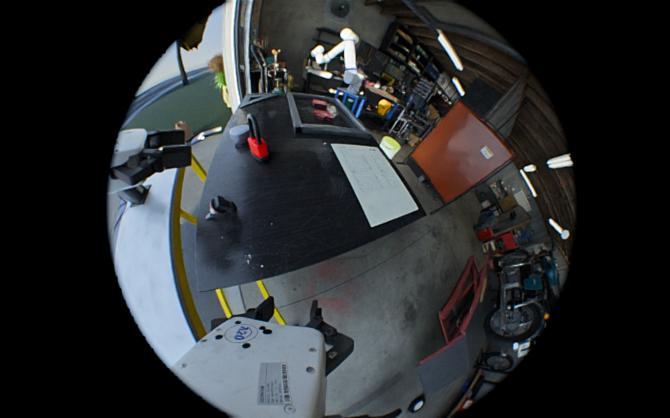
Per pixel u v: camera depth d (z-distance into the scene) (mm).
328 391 398
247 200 195
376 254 1151
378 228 260
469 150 1131
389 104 2290
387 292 989
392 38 1086
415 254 1302
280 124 339
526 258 628
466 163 1222
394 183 362
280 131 320
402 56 1458
